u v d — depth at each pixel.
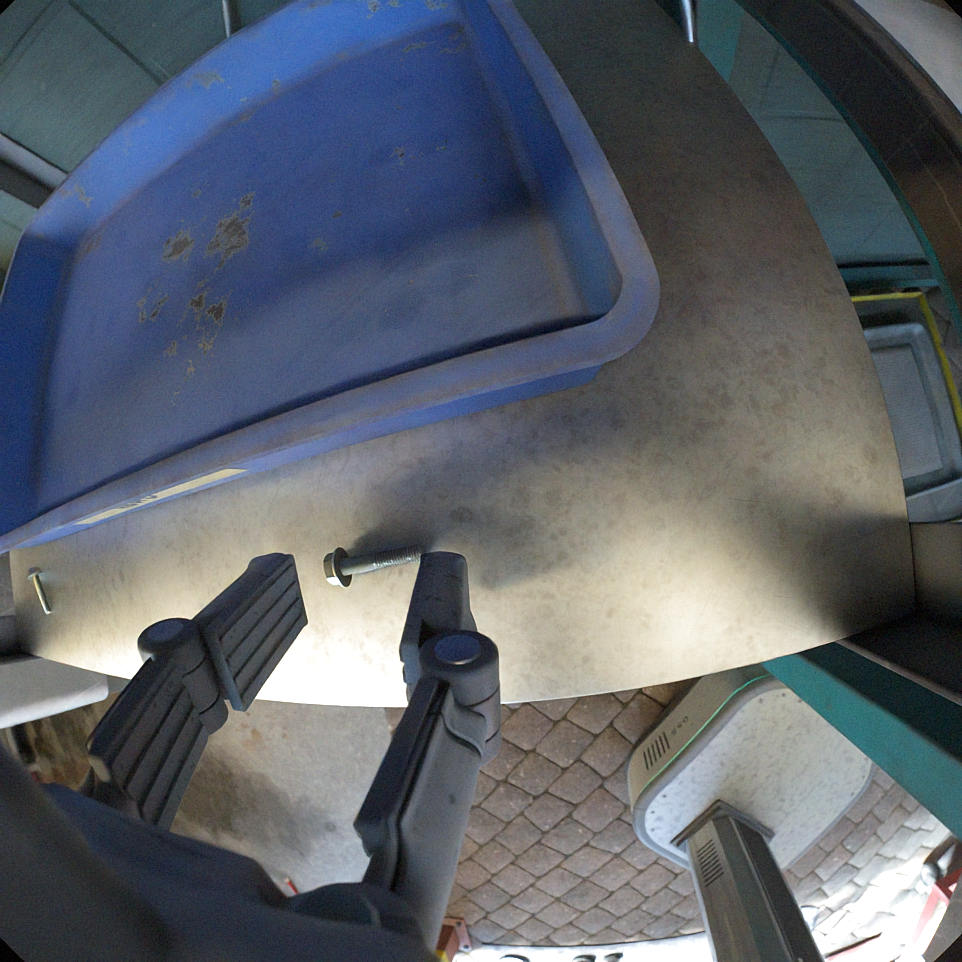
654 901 0.782
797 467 0.119
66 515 0.126
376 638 0.148
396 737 0.055
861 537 0.111
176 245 0.198
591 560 0.133
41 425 0.227
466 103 0.160
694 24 0.130
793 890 0.678
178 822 1.177
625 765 0.797
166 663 0.067
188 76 0.160
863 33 0.065
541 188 0.141
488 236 0.149
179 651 0.072
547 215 0.142
